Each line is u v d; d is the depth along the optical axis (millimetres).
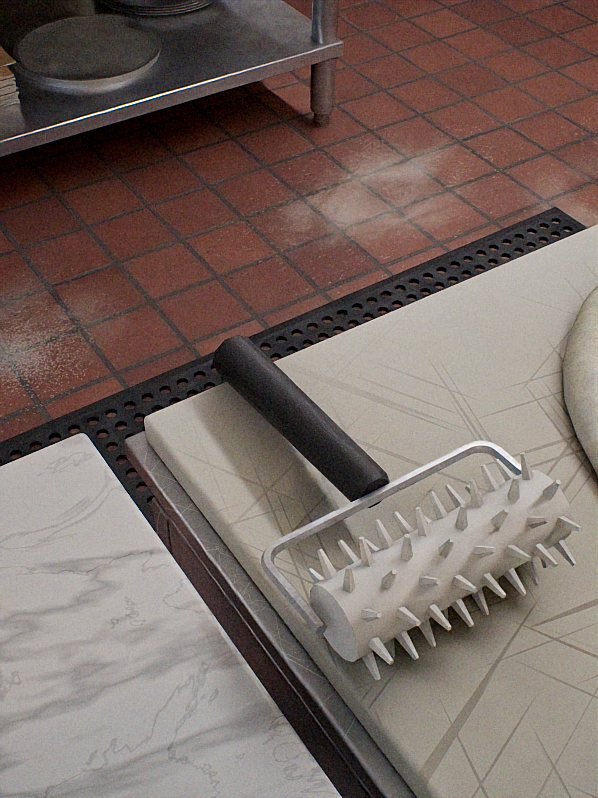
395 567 442
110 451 1793
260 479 540
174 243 2241
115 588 490
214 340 2017
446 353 611
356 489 495
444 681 457
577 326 608
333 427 523
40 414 1867
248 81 2352
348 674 459
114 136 2552
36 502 527
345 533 515
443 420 572
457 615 482
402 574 440
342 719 464
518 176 2447
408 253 2225
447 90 2739
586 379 570
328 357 607
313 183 2414
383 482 500
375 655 466
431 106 2677
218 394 584
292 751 433
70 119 2166
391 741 438
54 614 479
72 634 472
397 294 2113
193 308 2085
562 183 2428
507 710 447
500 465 496
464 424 570
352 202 2361
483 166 2476
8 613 479
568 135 2583
